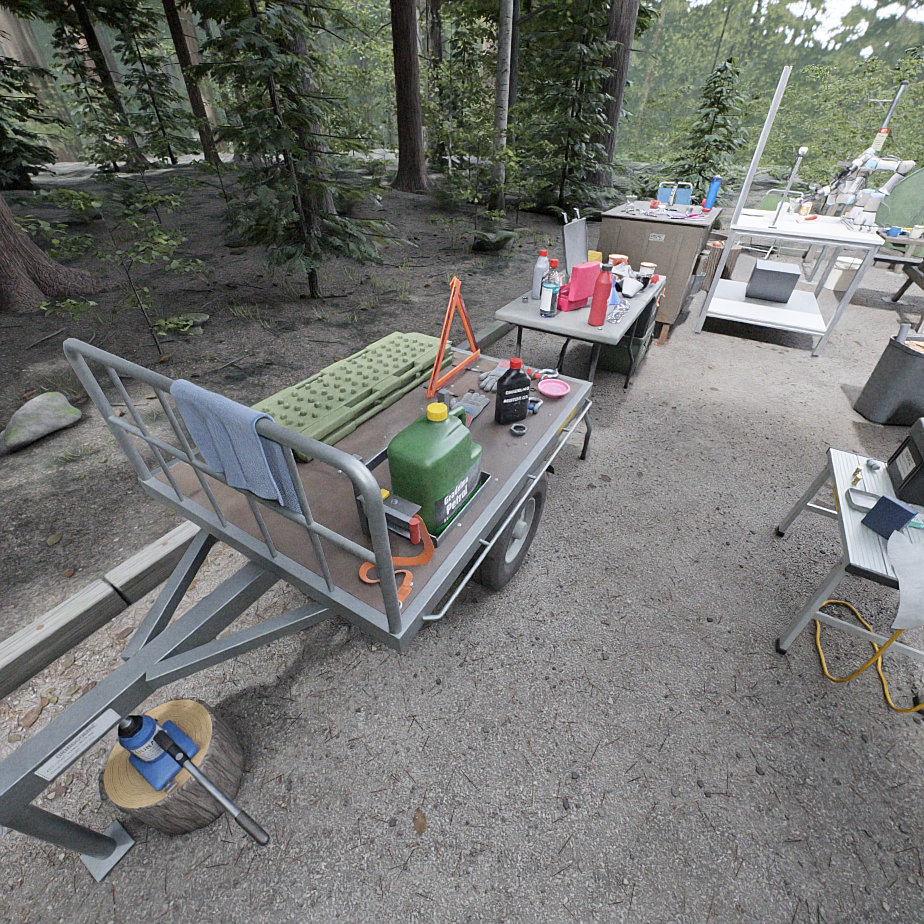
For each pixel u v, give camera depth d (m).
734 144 8.245
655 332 3.883
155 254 2.494
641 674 1.406
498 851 1.048
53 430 2.278
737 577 1.724
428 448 0.929
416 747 1.226
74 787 1.127
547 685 1.373
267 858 1.027
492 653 1.451
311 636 1.491
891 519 1.234
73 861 1.010
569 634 1.516
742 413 2.763
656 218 3.166
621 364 3.137
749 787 1.159
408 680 1.378
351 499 1.158
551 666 1.423
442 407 0.971
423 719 1.284
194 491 1.172
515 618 1.563
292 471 0.706
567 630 1.528
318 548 0.831
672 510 2.030
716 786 1.159
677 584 1.693
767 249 6.784
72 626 1.413
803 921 0.953
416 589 0.934
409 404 1.566
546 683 1.378
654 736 1.259
